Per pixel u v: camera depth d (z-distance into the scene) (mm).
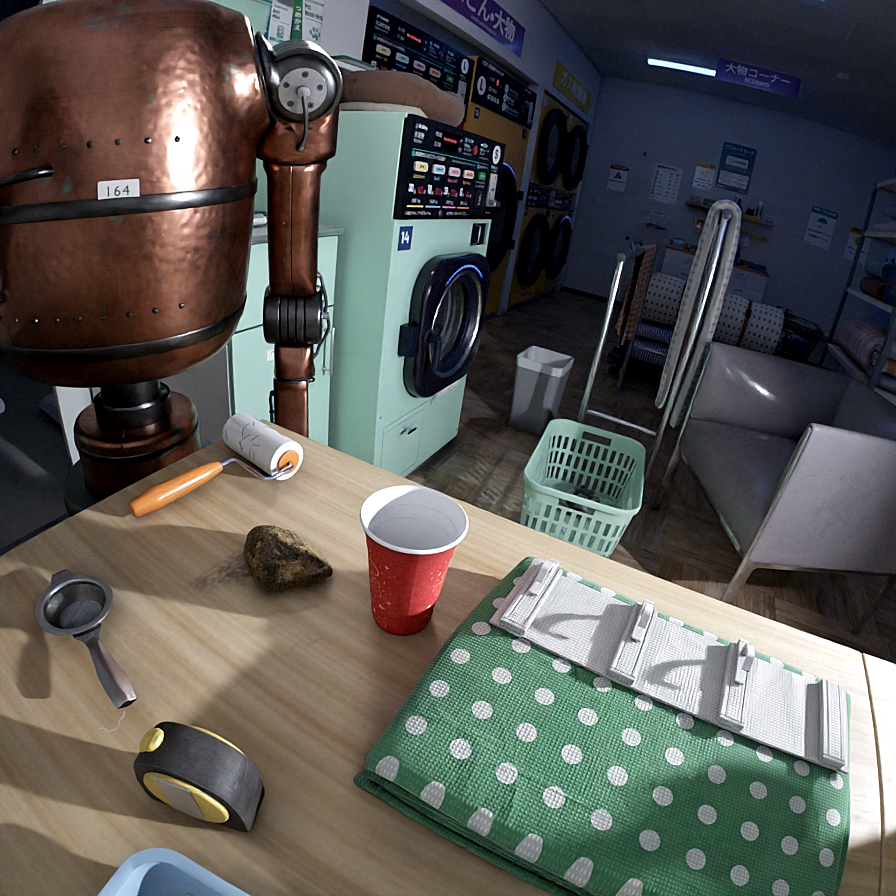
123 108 392
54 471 1651
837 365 4770
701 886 208
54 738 264
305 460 622
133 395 694
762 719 309
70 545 425
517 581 427
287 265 717
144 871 195
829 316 4631
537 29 3058
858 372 2478
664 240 5189
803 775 270
